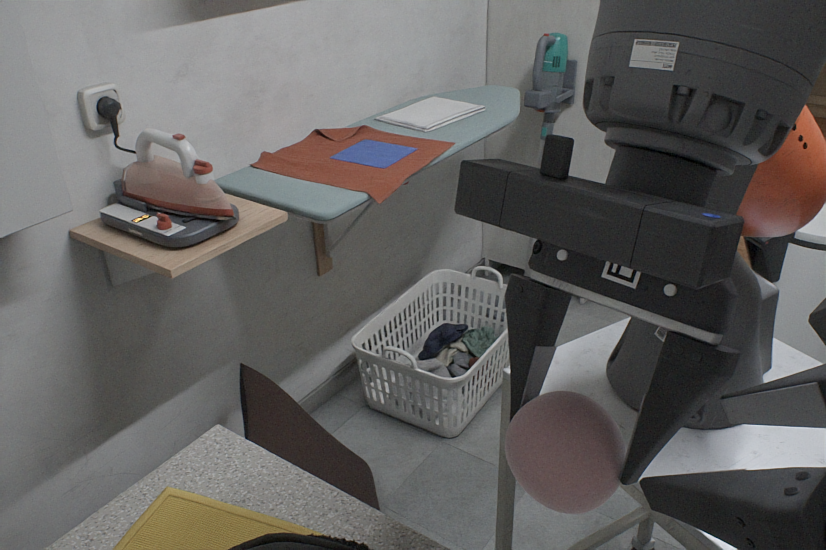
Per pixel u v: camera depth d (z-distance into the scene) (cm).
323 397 231.4
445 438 216.8
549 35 235.2
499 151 275.3
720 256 27.2
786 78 30.5
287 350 212.3
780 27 29.7
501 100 219.8
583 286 36.1
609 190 30.3
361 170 169.8
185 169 137.6
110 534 73.8
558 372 118.8
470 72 256.0
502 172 32.3
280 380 213.3
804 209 89.7
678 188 33.3
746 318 101.8
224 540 72.7
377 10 205.5
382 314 232.8
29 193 119.7
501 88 232.1
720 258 27.3
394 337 241.1
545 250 37.8
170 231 134.7
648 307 33.8
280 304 204.3
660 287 33.4
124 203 146.4
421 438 217.1
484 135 194.4
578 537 183.3
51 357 149.2
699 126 31.0
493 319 274.2
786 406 30.7
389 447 214.0
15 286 138.8
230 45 166.0
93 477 166.2
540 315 37.9
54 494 158.6
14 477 149.4
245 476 80.5
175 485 79.6
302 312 213.4
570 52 242.9
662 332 105.3
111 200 151.1
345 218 218.6
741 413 32.5
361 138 190.6
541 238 31.3
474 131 194.0
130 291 161.1
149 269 132.6
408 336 248.7
